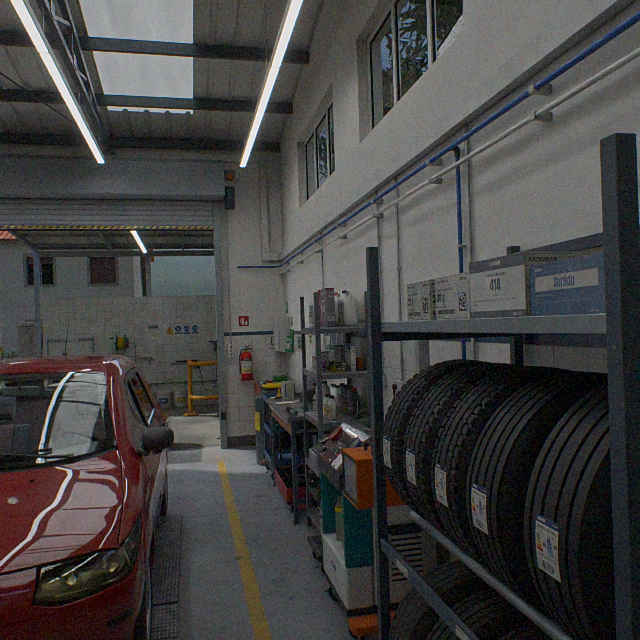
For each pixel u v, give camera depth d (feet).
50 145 25.914
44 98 22.245
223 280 27.452
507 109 7.851
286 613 11.380
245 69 21.757
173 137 26.587
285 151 26.307
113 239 41.034
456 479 5.341
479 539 4.951
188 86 22.804
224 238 27.479
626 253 3.177
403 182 11.727
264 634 10.630
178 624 11.093
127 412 12.291
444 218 10.400
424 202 11.245
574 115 6.868
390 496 8.761
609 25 6.263
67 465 10.406
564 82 7.028
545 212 7.481
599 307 3.905
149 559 10.426
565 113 7.028
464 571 7.226
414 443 6.312
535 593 4.628
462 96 9.588
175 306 42.930
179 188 25.657
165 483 18.141
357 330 14.748
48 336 41.091
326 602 11.777
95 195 25.357
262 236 27.657
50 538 8.409
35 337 42.194
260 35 19.995
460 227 9.605
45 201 25.669
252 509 17.959
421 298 6.984
